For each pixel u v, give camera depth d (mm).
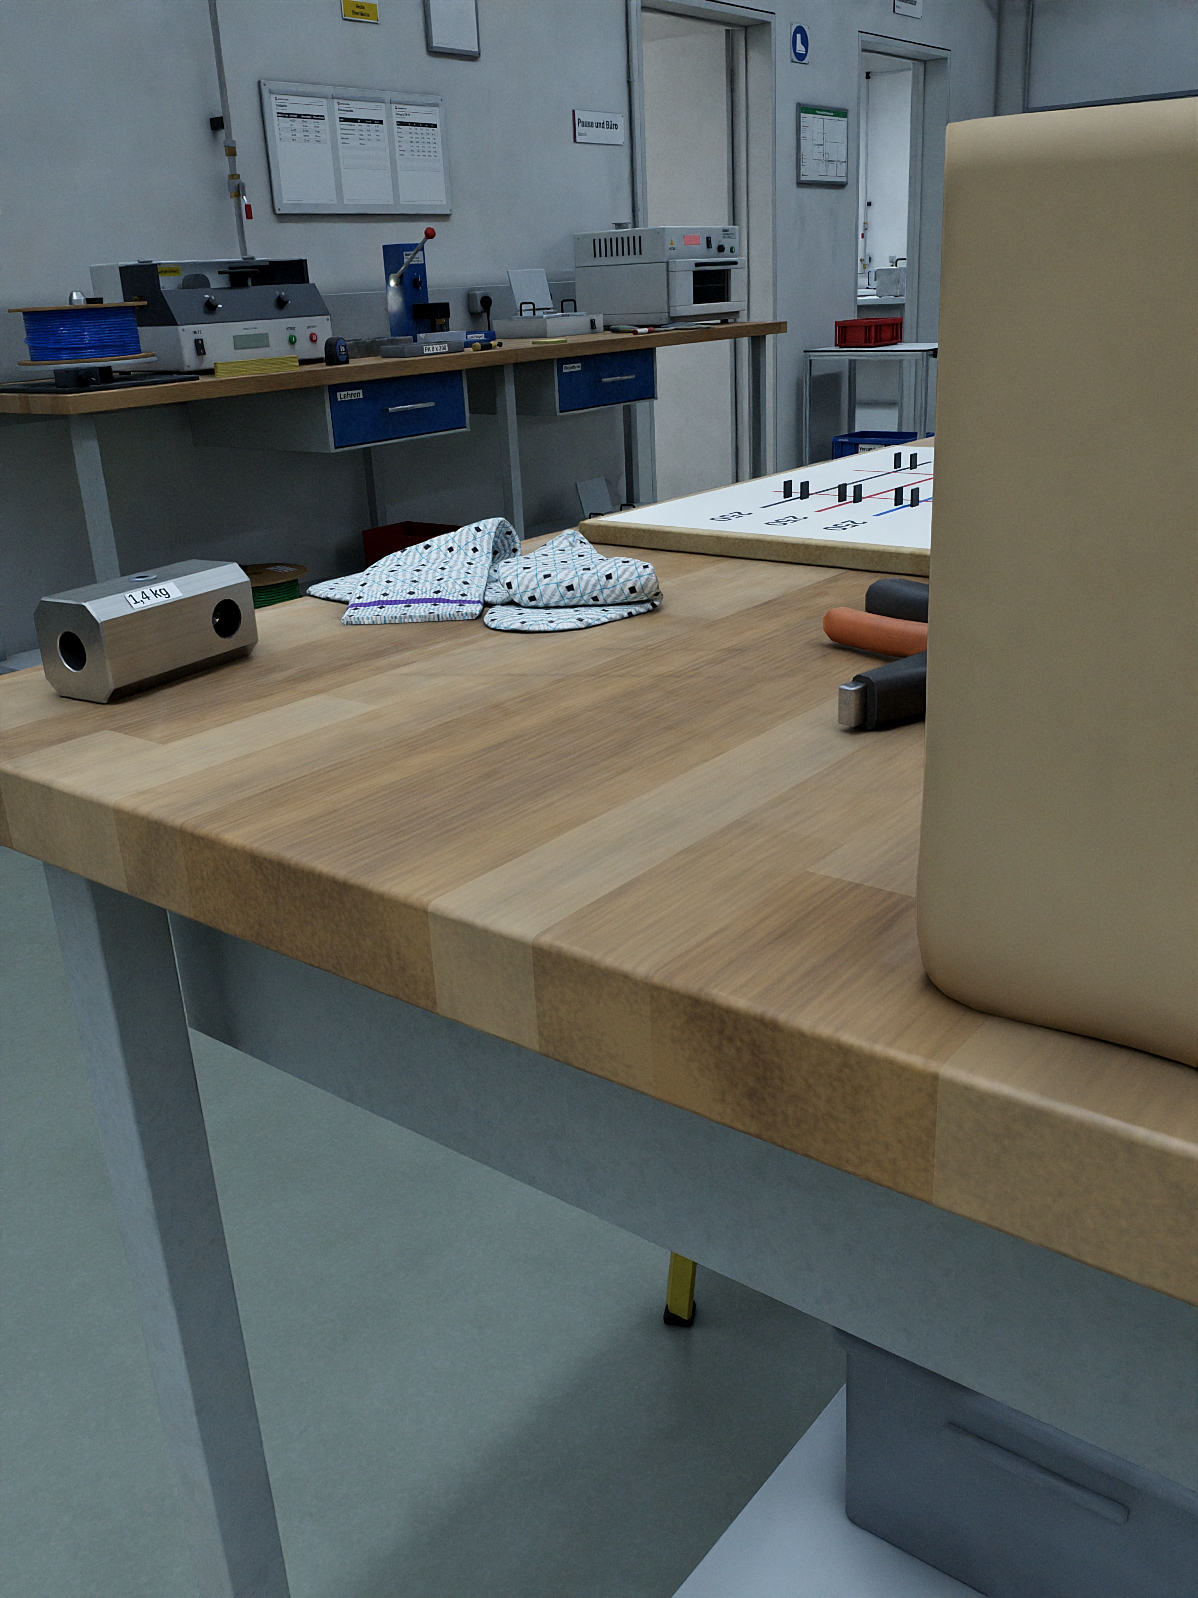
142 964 686
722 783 502
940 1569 955
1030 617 299
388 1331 1522
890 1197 496
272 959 702
